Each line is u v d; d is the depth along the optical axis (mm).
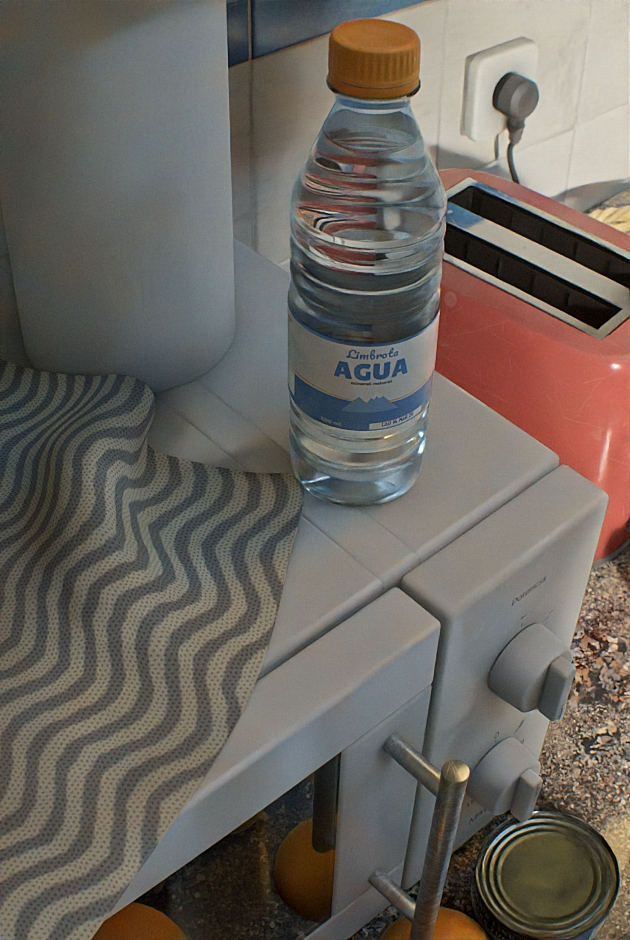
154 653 480
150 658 479
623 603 860
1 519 538
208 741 460
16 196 538
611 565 886
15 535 529
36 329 591
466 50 985
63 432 549
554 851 685
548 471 573
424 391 516
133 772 449
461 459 572
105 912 412
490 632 546
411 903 608
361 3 873
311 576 520
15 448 572
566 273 821
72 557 498
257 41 827
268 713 472
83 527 503
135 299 562
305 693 479
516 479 563
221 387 609
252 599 509
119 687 472
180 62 493
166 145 515
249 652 489
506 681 565
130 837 430
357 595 513
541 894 665
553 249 882
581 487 562
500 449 577
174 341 588
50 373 602
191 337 592
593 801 742
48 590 498
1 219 765
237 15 802
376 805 570
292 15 835
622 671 816
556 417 793
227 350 627
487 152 1083
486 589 519
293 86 876
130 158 512
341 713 486
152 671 477
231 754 458
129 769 450
